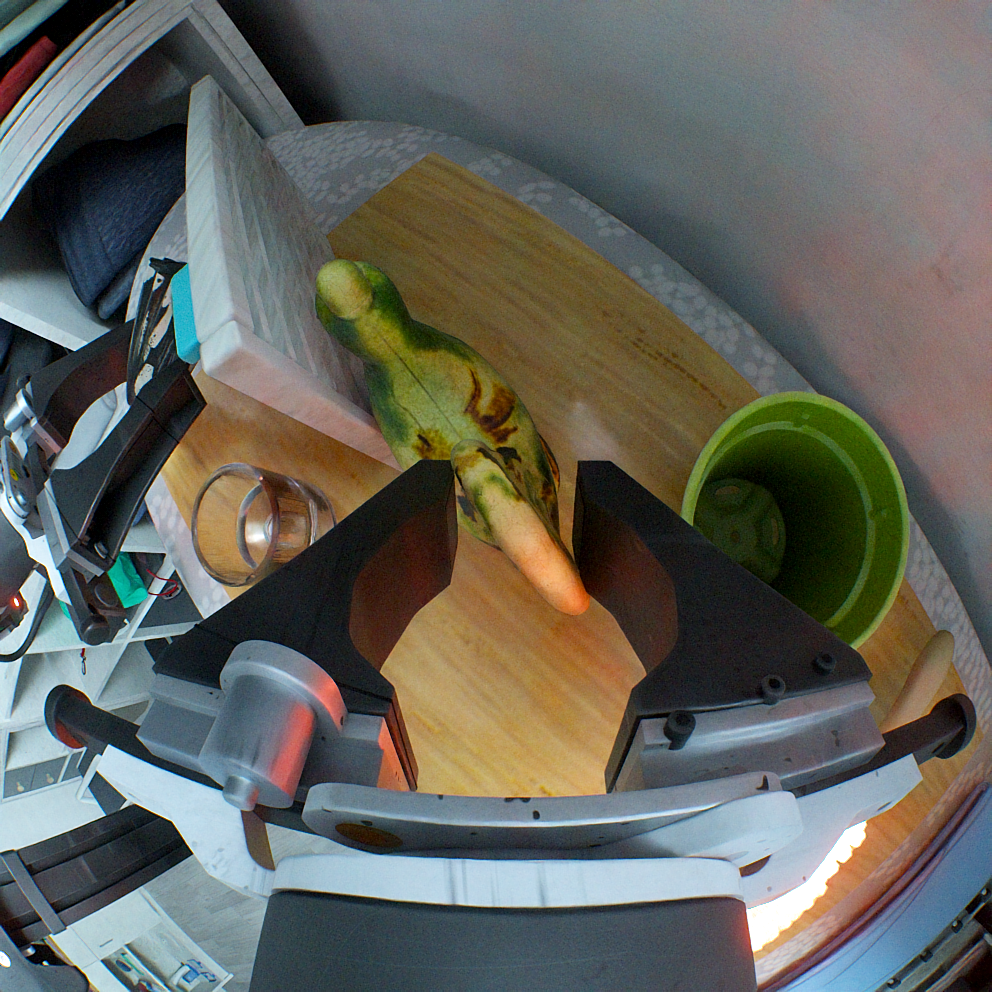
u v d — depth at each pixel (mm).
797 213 161
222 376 101
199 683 57
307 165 290
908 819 162
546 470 153
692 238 247
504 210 254
